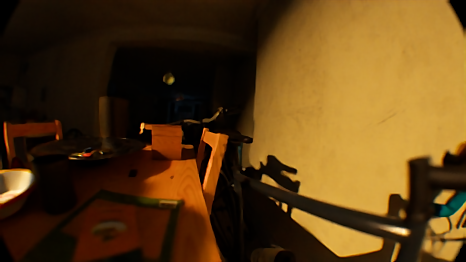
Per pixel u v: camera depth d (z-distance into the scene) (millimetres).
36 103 797
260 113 1152
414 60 125
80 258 54
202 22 1436
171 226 175
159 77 4039
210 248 149
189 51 2437
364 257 207
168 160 549
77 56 1059
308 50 572
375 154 280
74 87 1129
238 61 2721
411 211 54
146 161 488
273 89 947
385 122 250
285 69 792
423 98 124
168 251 125
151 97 4972
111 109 563
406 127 182
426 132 122
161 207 220
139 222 163
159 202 234
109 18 944
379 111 269
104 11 789
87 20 779
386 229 75
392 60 195
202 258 129
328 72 469
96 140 472
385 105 246
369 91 298
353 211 132
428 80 99
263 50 1106
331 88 463
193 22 1425
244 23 1439
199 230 184
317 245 421
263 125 1088
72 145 334
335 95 445
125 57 2323
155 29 1407
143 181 317
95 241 89
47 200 75
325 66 481
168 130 541
